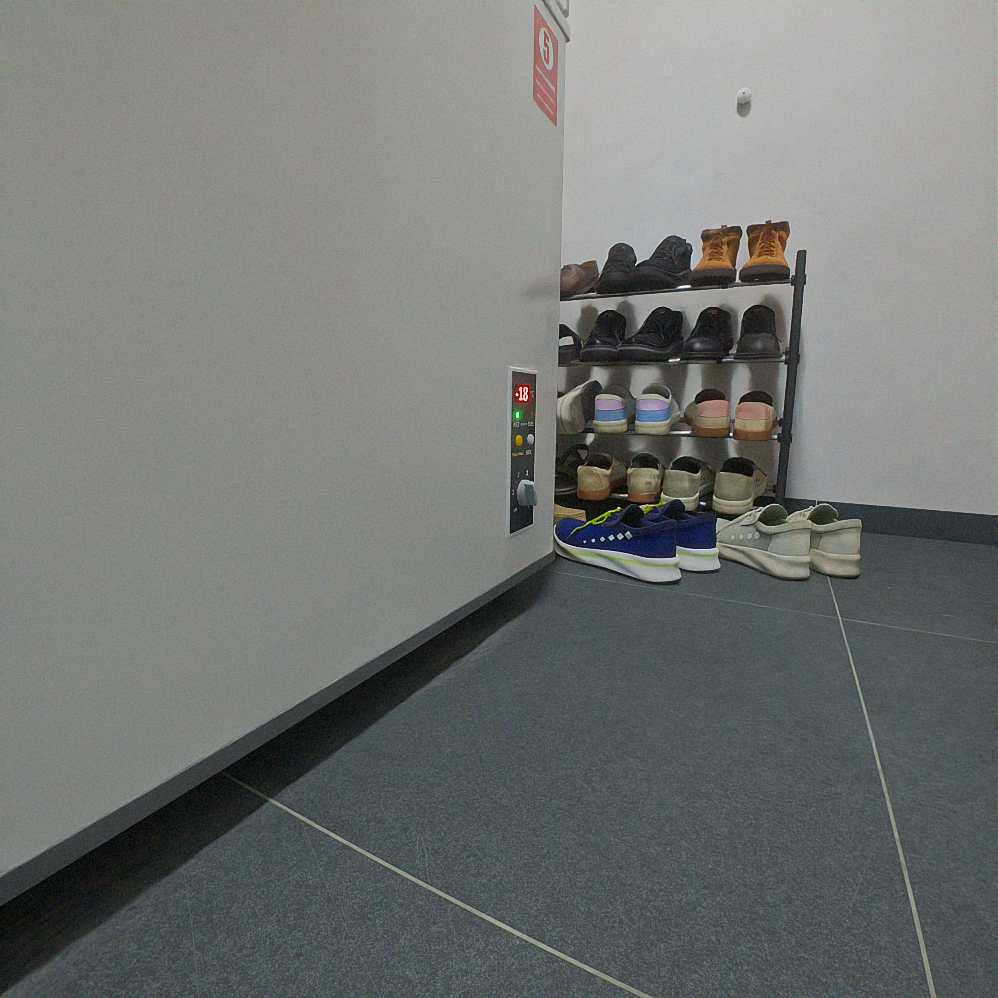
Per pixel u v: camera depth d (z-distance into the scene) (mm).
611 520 916
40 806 237
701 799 372
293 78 322
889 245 1130
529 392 665
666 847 329
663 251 1151
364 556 428
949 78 1028
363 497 421
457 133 484
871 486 1218
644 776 397
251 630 338
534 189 635
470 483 566
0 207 205
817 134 1161
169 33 254
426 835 338
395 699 502
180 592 293
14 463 220
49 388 229
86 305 238
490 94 527
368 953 259
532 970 252
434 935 270
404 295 441
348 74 361
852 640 636
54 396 231
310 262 352
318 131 345
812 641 634
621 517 892
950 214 1068
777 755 420
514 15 554
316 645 390
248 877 301
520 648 615
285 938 265
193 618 302
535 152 628
